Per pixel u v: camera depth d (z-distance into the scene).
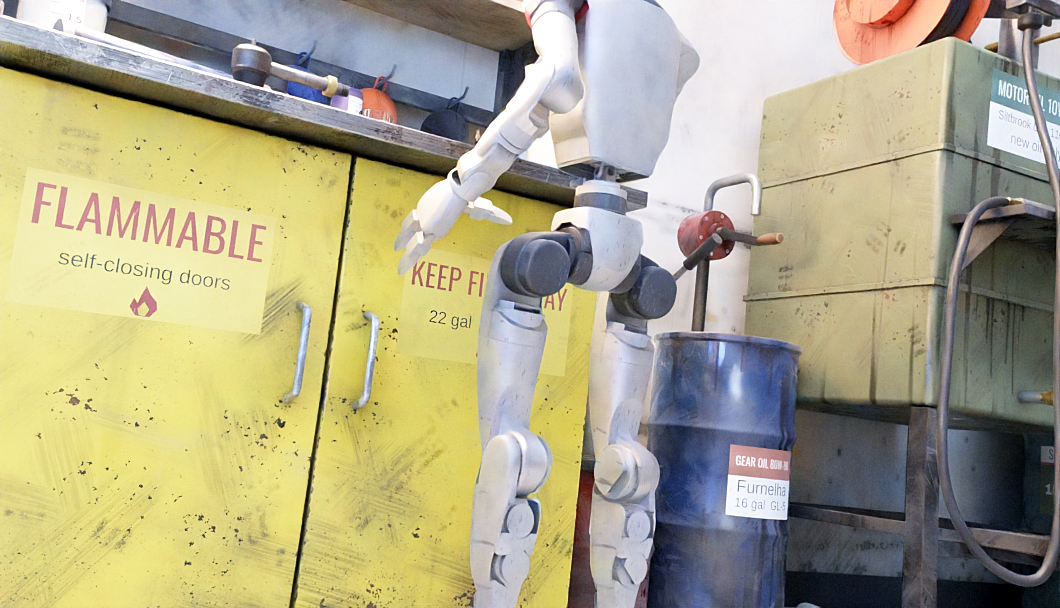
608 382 1.800
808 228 2.860
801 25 3.326
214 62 2.359
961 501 3.580
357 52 2.536
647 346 1.831
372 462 1.885
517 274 1.649
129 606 1.670
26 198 1.629
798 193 2.914
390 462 1.903
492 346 1.667
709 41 3.124
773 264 2.951
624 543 1.724
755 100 3.208
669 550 2.522
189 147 1.754
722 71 3.145
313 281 1.848
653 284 1.784
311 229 1.852
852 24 3.053
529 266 1.631
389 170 1.936
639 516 1.748
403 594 1.902
